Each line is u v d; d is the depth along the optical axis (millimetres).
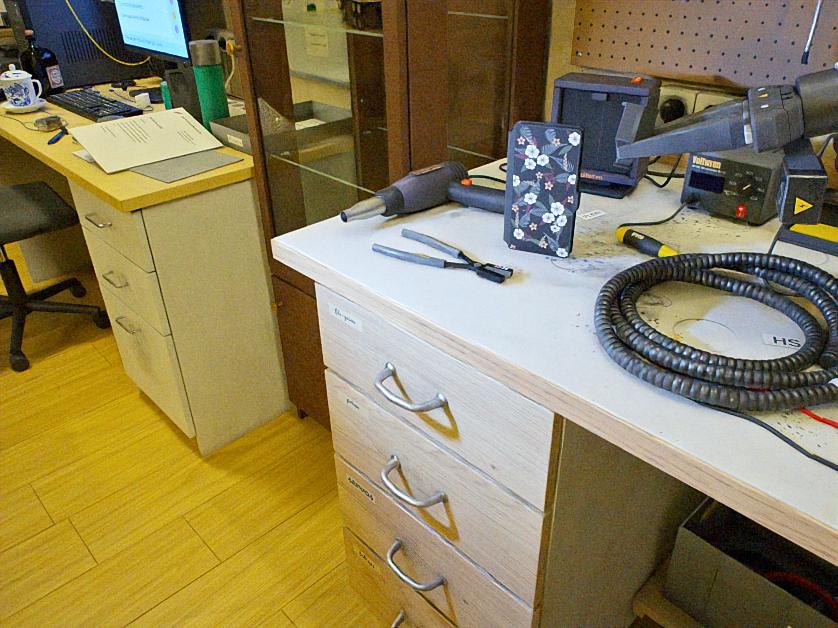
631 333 666
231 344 1697
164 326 1546
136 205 1384
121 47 2415
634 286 751
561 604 903
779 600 975
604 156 1043
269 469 1722
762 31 990
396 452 947
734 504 520
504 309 745
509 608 877
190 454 1776
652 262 802
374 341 880
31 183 2348
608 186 1070
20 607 1379
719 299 757
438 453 866
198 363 1646
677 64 1100
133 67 2469
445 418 824
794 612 962
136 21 2177
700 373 611
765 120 539
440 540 947
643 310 738
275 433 1845
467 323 720
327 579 1426
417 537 995
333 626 1329
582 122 1038
